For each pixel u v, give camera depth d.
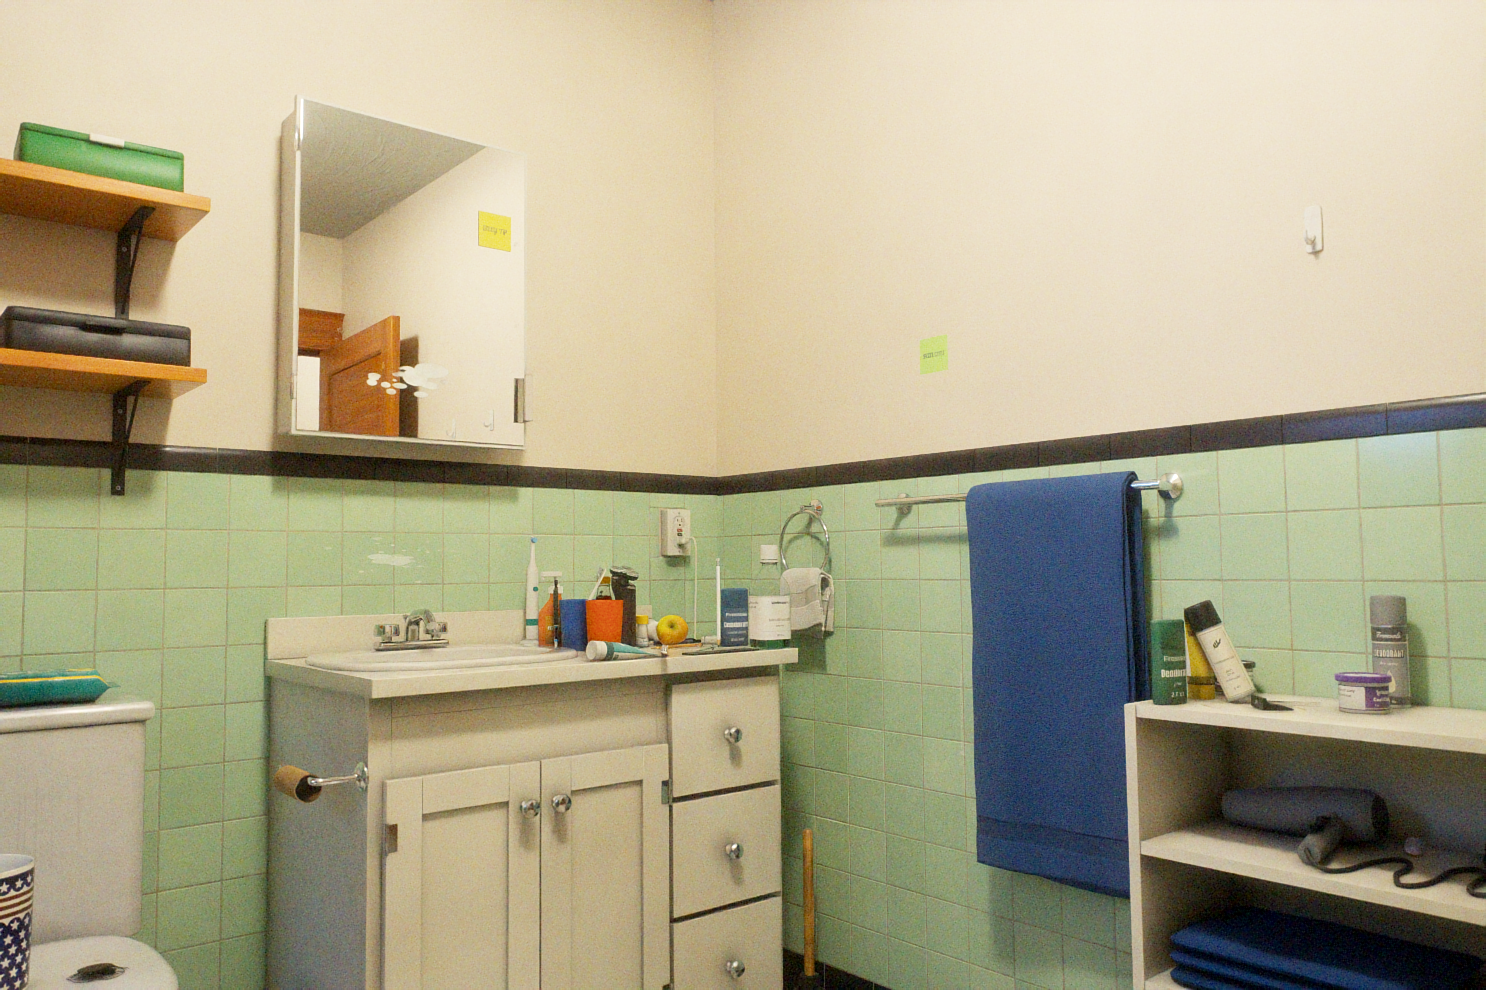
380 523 2.307
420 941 1.776
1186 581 1.893
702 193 2.922
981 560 2.100
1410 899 1.350
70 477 1.951
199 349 2.103
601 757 2.013
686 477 2.828
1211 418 1.872
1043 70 2.156
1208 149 1.892
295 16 2.255
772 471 2.727
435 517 2.386
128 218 1.943
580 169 2.679
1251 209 1.831
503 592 2.480
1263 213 1.815
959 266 2.300
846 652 2.510
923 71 2.395
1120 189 2.018
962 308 2.290
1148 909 1.630
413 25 2.421
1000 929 2.161
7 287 1.909
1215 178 1.880
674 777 2.115
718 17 2.961
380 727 1.773
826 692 2.554
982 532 2.102
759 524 2.756
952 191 2.321
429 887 1.799
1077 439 2.065
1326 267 1.736
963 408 2.280
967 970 2.219
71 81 1.989
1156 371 1.952
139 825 1.820
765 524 2.738
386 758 1.777
